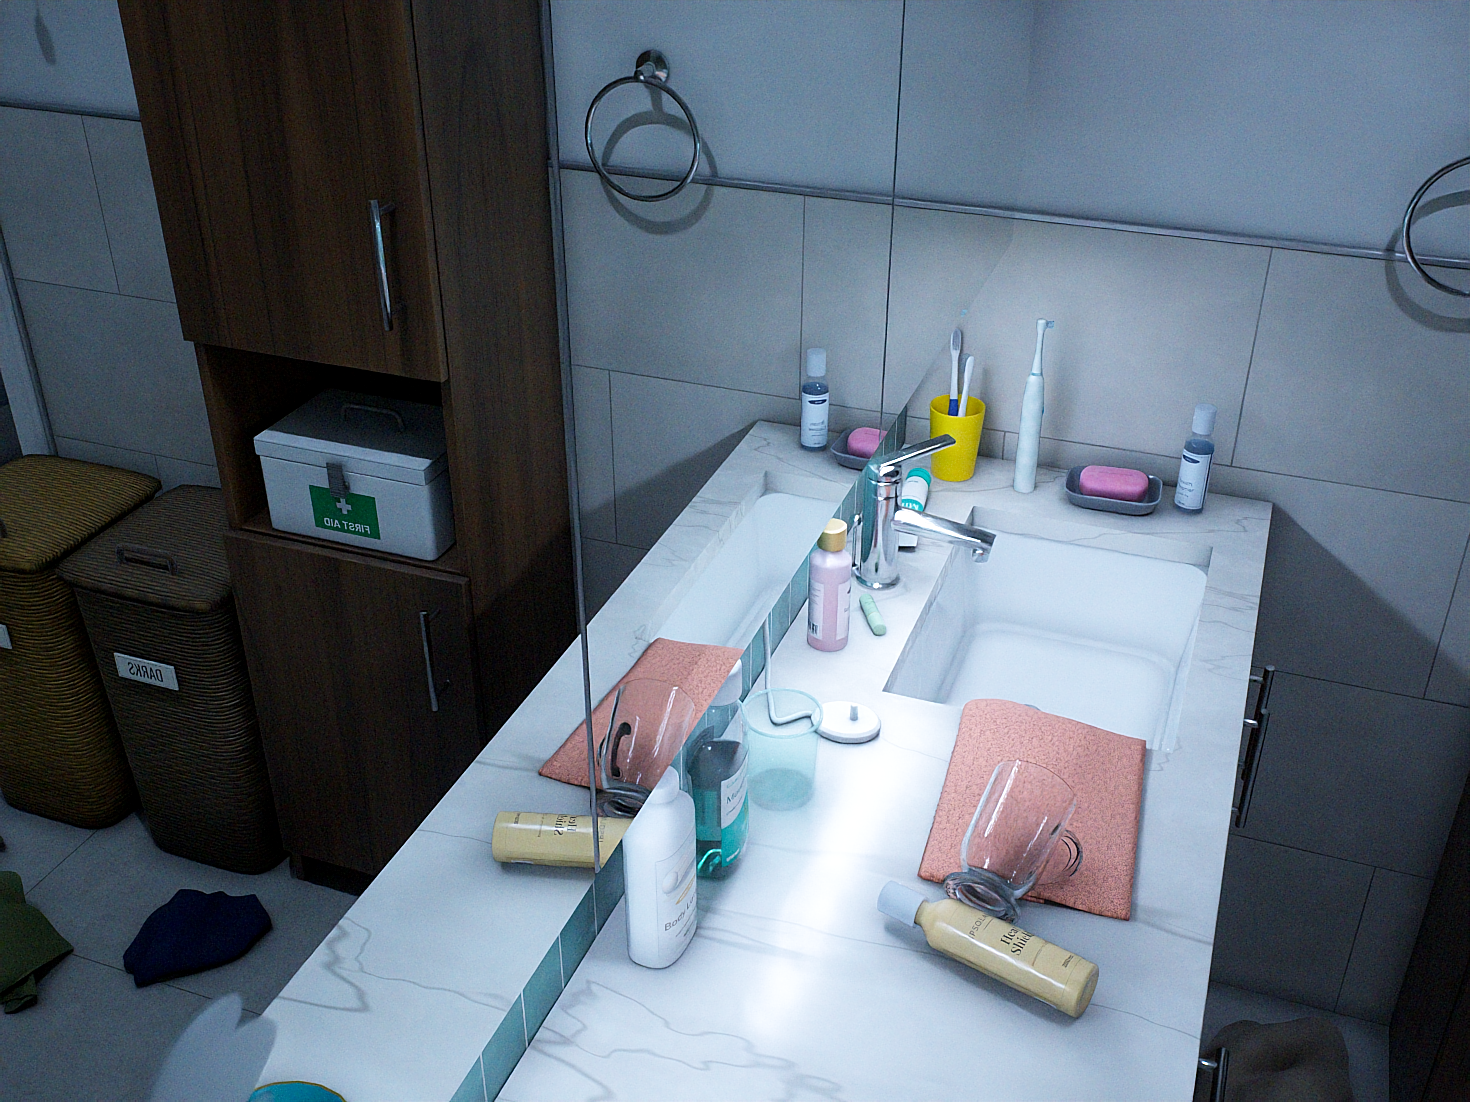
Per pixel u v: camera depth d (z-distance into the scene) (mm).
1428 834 2134
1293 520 1983
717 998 1235
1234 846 2259
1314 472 1942
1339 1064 2151
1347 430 1901
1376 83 1711
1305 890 2252
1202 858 1382
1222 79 1767
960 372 2050
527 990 1172
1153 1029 1208
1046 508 1961
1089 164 1867
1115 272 1910
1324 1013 2339
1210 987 2385
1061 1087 1158
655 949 1249
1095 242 1901
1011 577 1992
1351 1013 2330
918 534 1743
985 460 2081
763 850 1391
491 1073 1134
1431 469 1887
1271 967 2342
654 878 1210
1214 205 1838
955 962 1270
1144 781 1478
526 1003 1174
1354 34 1696
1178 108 1799
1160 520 1934
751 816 1432
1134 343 1945
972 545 1726
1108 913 1314
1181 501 1943
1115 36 1786
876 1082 1162
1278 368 1895
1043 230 1917
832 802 1450
